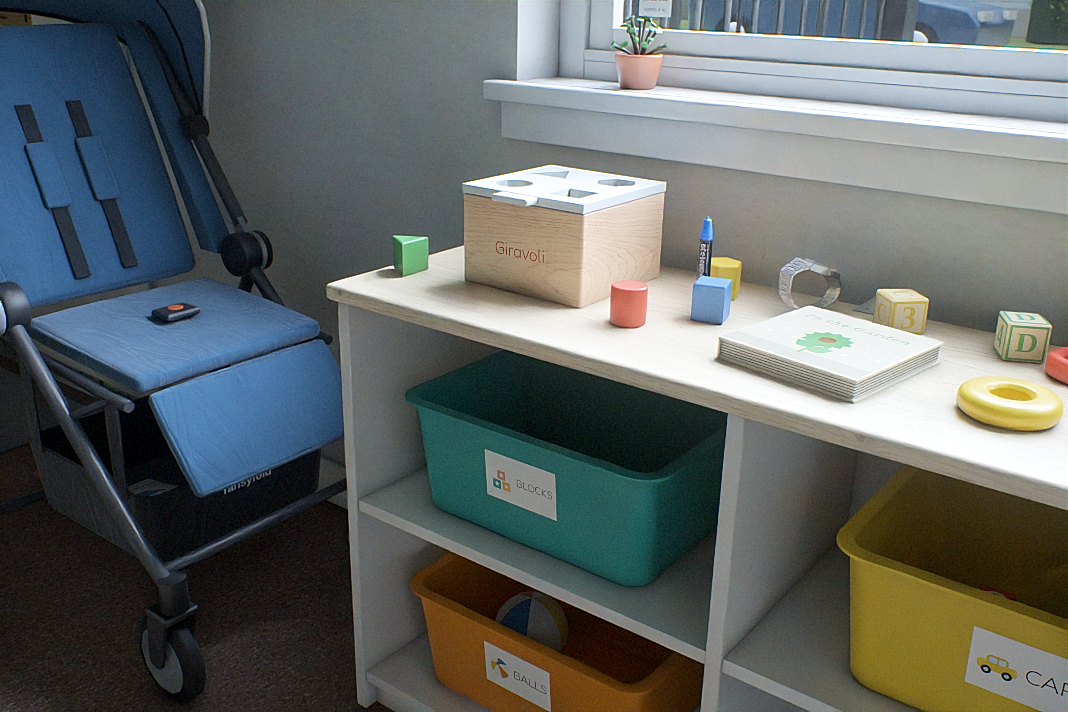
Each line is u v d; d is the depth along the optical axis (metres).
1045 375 0.965
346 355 1.227
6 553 1.753
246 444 1.388
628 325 1.068
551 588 1.125
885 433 0.834
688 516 1.150
